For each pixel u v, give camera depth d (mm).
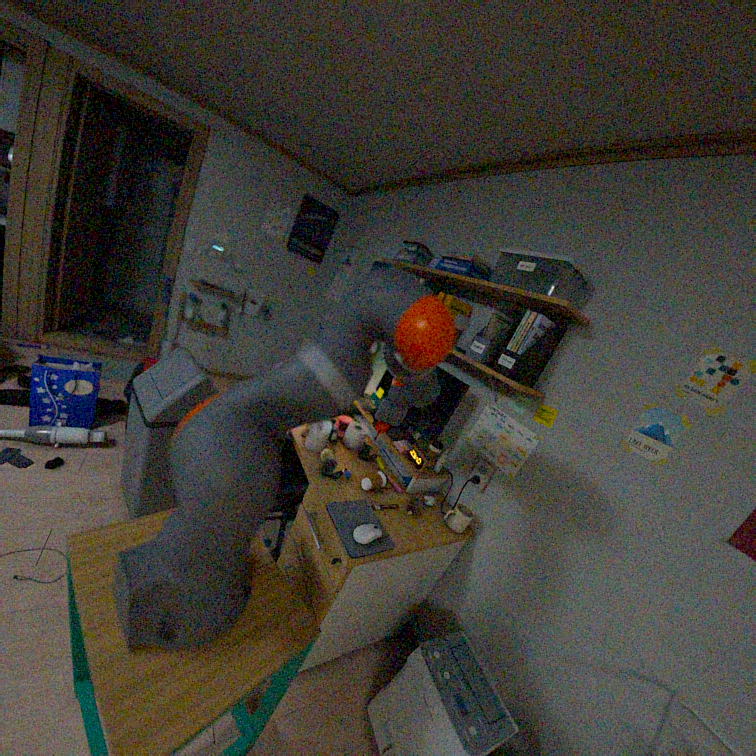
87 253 2632
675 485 741
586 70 752
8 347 2032
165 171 3260
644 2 532
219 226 2507
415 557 1038
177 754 756
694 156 793
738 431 658
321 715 988
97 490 1404
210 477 392
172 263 2454
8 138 2596
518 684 950
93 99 1925
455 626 1193
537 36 722
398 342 527
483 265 1309
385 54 1016
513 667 977
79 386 1585
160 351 2740
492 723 766
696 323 757
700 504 692
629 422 853
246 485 411
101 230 3228
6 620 835
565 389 1021
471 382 1358
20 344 2109
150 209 3360
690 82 640
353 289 548
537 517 1020
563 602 901
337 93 1378
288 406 482
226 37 1234
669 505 743
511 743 919
